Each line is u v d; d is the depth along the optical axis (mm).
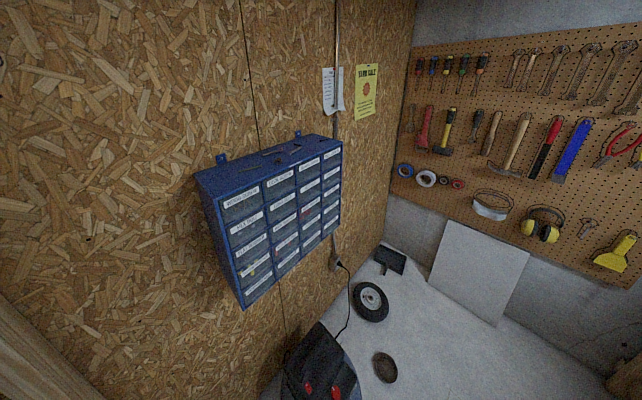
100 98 356
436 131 1270
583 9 781
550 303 1110
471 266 1304
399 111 1397
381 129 1256
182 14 409
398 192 1601
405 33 1157
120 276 447
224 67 493
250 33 517
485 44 994
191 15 420
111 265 430
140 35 372
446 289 1420
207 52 458
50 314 380
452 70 1121
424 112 1290
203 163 515
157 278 505
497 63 982
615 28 731
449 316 1307
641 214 802
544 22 858
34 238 342
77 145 350
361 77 940
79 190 366
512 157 1010
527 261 1133
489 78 1018
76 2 312
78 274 395
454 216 1335
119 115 379
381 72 1070
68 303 395
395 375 1060
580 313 1032
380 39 979
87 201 378
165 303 537
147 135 418
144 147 419
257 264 528
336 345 908
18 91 295
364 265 1671
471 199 1233
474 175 1185
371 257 1739
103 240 409
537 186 1000
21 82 295
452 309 1343
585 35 781
